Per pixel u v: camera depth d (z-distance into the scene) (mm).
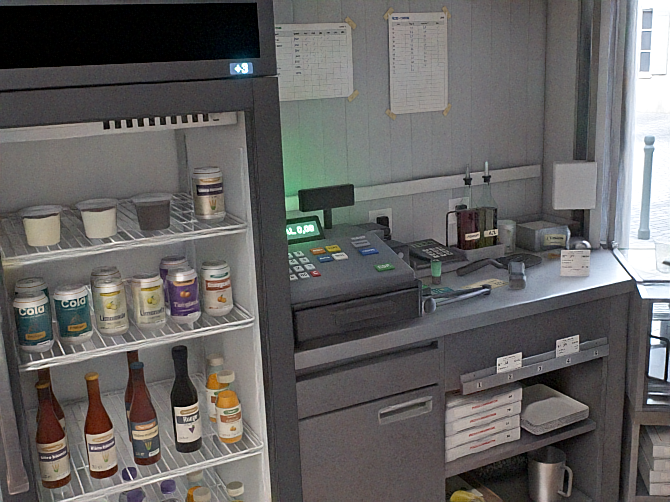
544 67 2575
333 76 2235
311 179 2274
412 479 1968
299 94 2199
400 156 2395
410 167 2419
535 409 2285
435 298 2004
